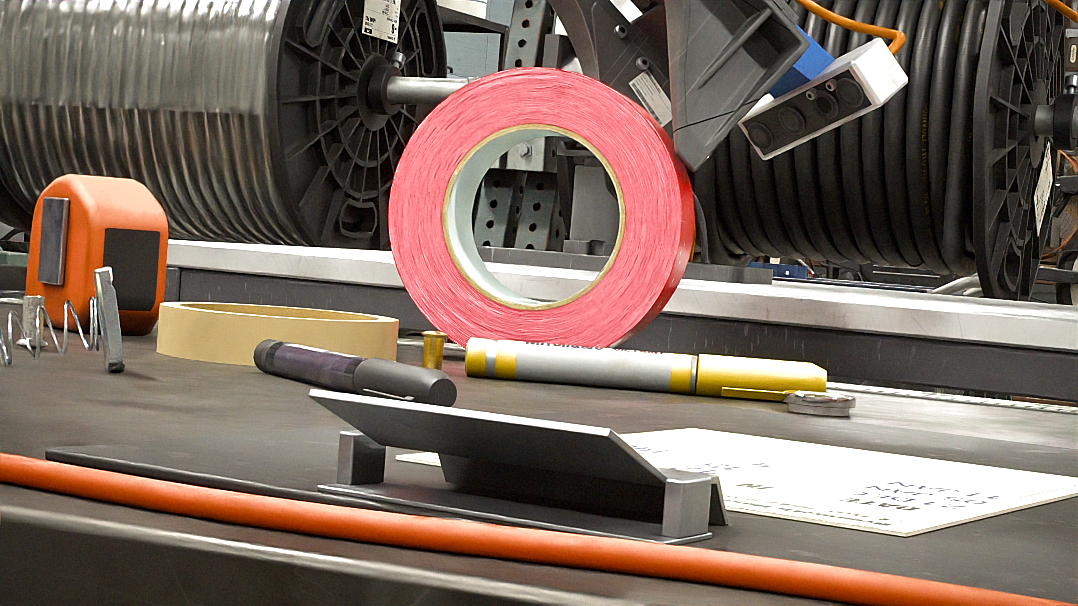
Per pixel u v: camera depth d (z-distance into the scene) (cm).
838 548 38.7
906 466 54.0
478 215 243.9
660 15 94.0
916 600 33.6
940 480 51.1
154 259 87.9
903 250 213.6
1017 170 209.1
